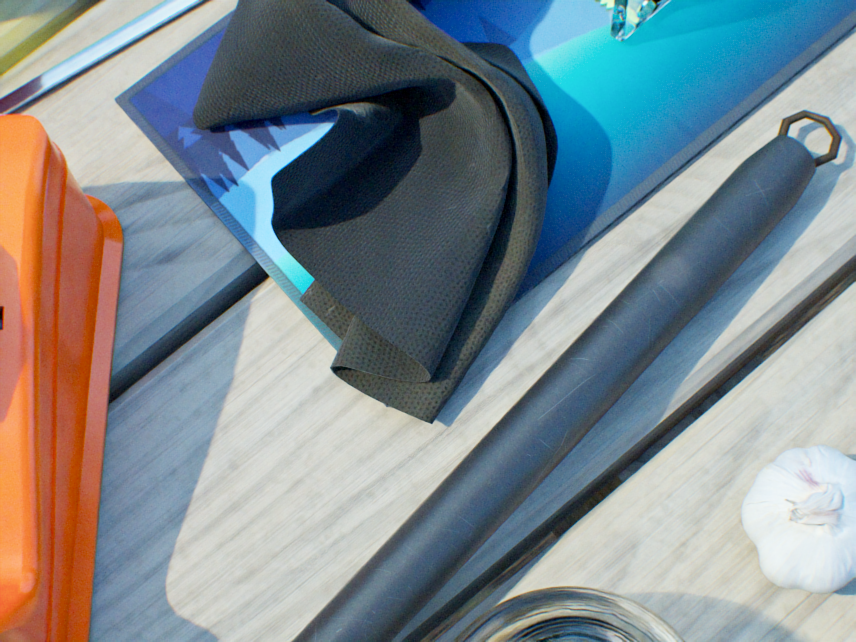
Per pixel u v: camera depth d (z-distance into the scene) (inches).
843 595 21.49
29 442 20.38
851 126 23.71
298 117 24.24
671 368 22.70
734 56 24.05
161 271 23.73
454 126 23.31
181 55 24.75
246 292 24.48
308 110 23.76
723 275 22.22
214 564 22.28
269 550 22.29
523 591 21.85
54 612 21.11
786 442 22.24
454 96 22.93
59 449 21.39
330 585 22.07
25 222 20.40
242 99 23.36
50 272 20.92
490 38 24.44
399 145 23.84
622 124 23.81
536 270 23.16
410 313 22.06
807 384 22.48
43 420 20.67
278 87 22.99
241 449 22.79
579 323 23.02
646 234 23.38
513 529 22.17
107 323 23.25
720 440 22.32
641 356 21.64
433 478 22.45
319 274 23.08
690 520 21.99
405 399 22.40
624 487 22.34
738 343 22.83
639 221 23.46
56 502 21.11
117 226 23.77
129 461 22.85
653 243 23.33
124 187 24.23
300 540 22.30
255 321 23.39
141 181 24.24
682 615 21.58
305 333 23.28
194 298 23.65
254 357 23.22
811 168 22.79
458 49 21.64
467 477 20.91
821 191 23.41
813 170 22.89
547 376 21.54
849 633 21.32
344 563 22.16
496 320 22.51
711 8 24.34
